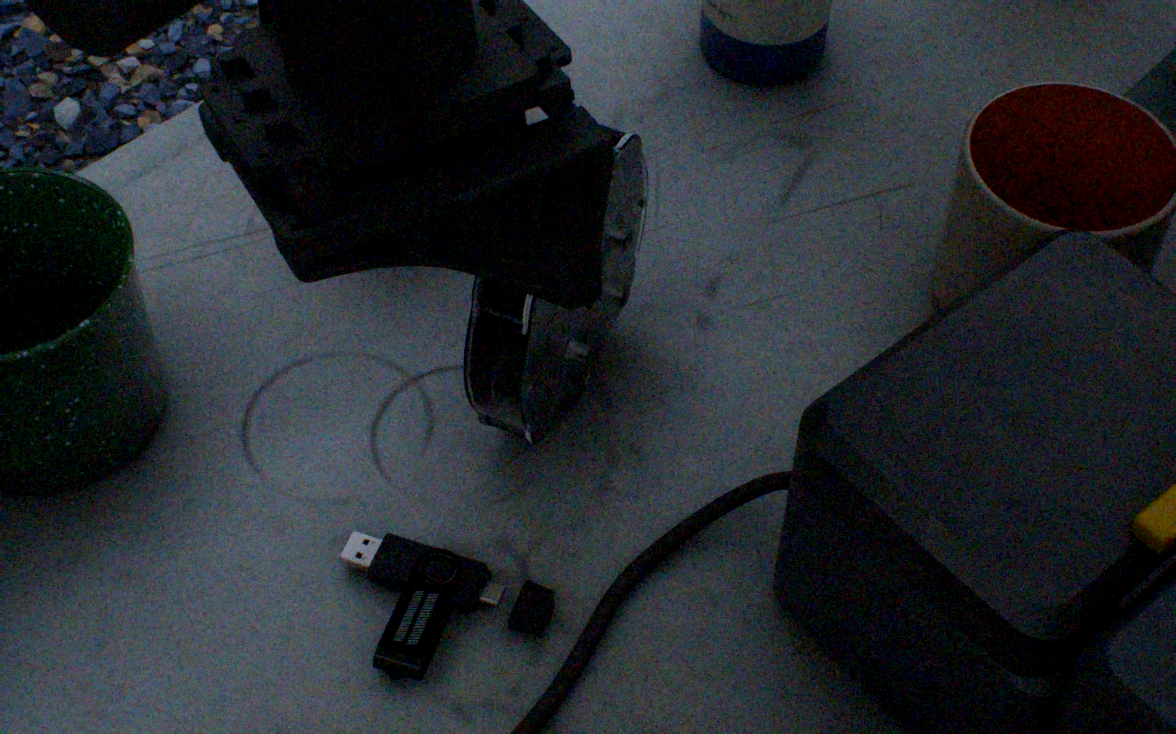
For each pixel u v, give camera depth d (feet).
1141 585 1.652
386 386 2.220
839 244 2.387
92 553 2.058
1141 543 1.695
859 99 2.565
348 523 2.092
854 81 2.589
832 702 1.960
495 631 2.006
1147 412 1.791
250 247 2.360
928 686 1.839
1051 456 1.754
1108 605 1.681
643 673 1.977
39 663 1.968
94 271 2.180
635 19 2.663
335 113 1.665
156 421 2.157
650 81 2.579
